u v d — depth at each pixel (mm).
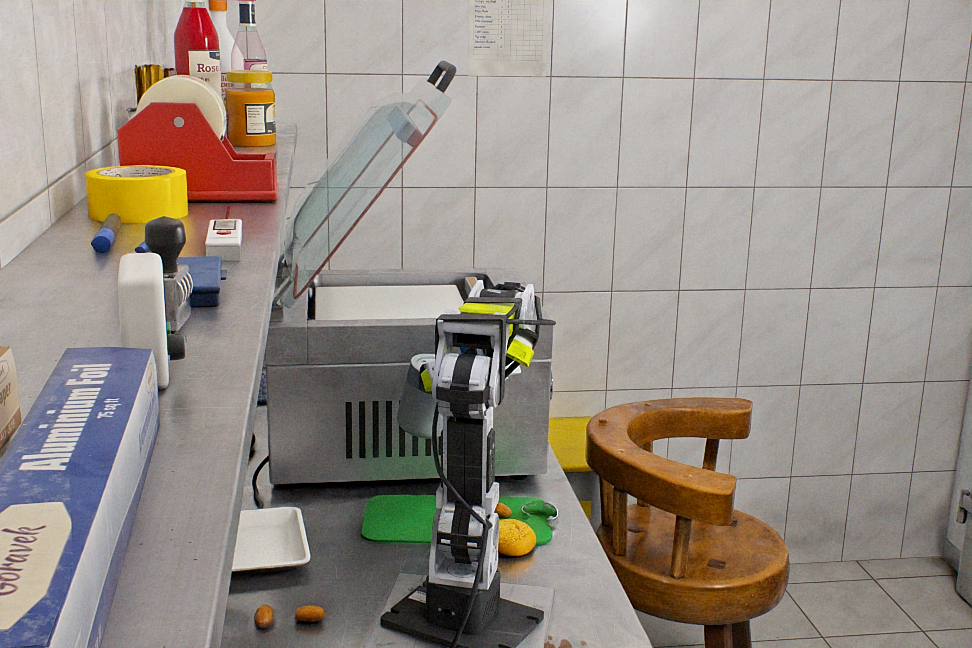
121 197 1208
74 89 1326
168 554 507
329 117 2993
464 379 1364
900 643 3148
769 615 3277
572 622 1517
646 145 3136
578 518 1820
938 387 3478
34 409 540
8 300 909
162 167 1287
